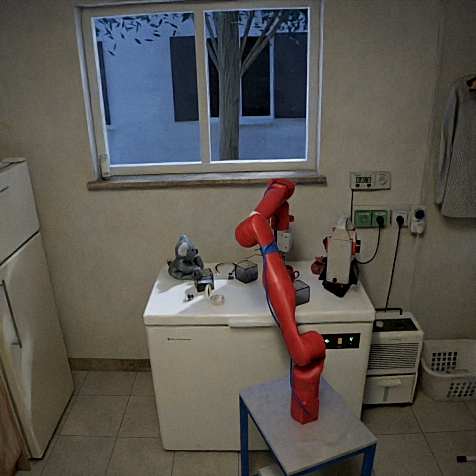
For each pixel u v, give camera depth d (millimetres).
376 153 2268
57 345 2404
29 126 2264
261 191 2367
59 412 2383
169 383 2025
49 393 2270
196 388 2031
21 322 2008
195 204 2406
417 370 2332
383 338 2249
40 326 2205
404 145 2247
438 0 1977
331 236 1884
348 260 1861
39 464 2151
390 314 2413
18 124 2261
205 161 2415
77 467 2135
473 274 2518
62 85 2181
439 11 1995
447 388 2395
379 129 2221
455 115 2066
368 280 2551
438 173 2161
